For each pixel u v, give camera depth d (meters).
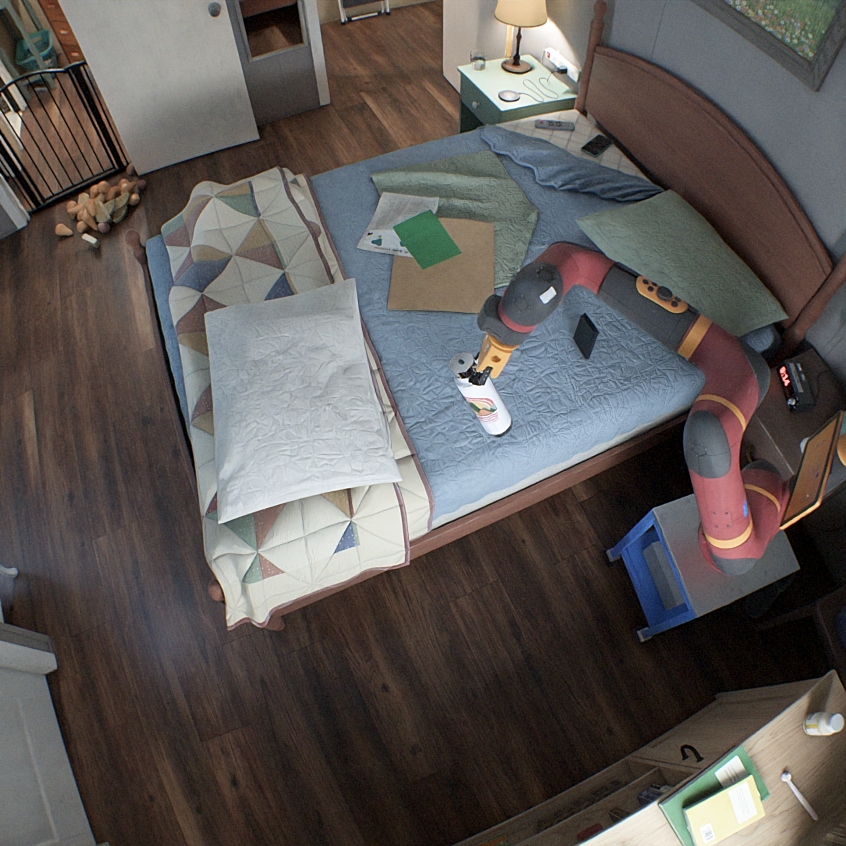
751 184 1.649
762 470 1.232
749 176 1.640
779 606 1.994
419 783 1.761
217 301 1.715
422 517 1.567
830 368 1.724
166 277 1.853
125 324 2.524
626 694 1.880
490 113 2.387
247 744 1.801
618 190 2.005
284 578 1.418
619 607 2.010
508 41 2.470
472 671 1.921
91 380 2.397
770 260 1.727
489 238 1.893
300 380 1.443
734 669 1.902
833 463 1.018
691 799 1.083
